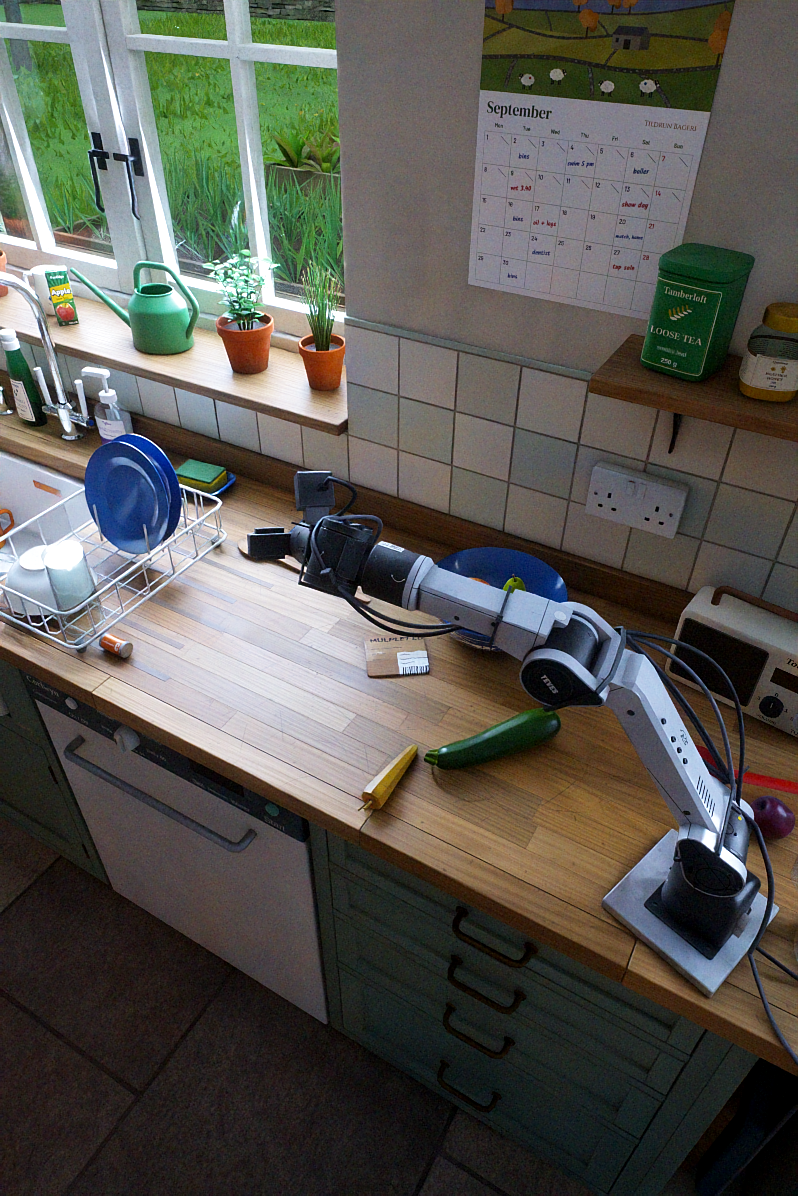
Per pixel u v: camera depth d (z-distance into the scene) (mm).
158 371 1633
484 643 1213
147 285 1688
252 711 1185
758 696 1161
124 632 1314
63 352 1746
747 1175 1393
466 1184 1500
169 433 1734
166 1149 1537
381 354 1359
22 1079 1626
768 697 1147
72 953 1828
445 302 1254
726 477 1173
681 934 908
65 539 1473
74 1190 1485
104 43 1543
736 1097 1206
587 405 1220
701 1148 1316
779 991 879
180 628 1323
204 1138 1551
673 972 894
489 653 1286
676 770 789
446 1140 1554
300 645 1295
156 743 1256
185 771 1260
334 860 1180
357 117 1160
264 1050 1674
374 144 1169
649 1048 1027
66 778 1583
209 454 1706
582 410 1229
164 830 1459
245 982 1782
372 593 818
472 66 1045
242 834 1294
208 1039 1690
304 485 921
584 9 945
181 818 1279
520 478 1357
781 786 1041
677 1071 1024
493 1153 1538
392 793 1075
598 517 1323
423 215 1192
